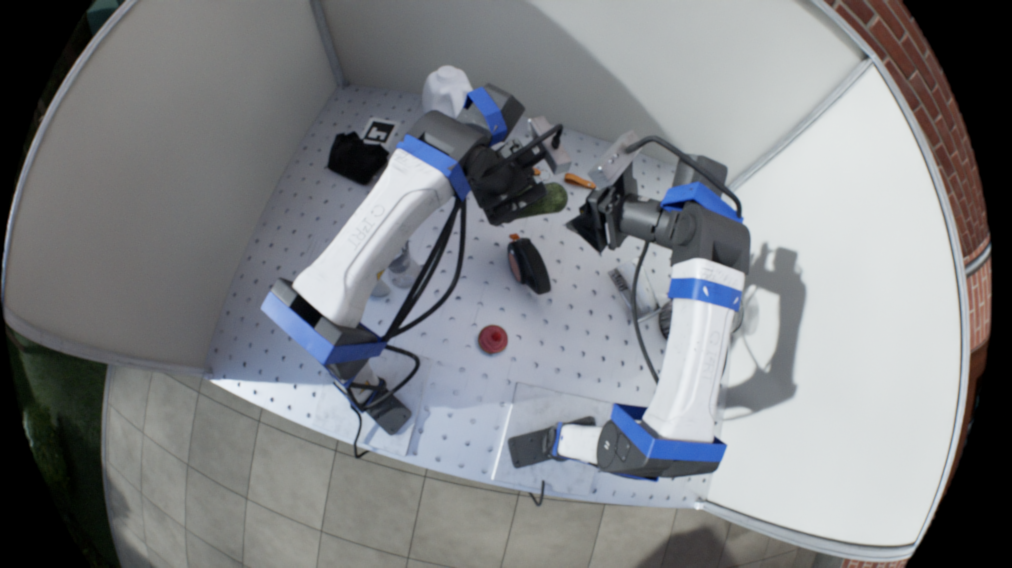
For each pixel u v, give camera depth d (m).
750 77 0.585
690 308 0.303
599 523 1.281
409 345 0.747
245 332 0.712
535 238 0.848
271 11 0.529
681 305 0.320
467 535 1.228
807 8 0.349
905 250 0.318
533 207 0.582
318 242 0.794
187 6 0.309
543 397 0.730
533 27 0.665
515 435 0.701
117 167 0.323
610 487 0.692
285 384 0.691
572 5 0.586
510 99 0.369
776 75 0.543
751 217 0.839
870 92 0.369
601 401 0.737
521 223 0.856
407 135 0.323
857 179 0.450
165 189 0.457
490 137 0.373
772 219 0.743
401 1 0.646
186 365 0.607
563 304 0.806
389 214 0.310
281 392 0.685
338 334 0.283
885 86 0.313
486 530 1.241
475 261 0.817
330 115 0.910
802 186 0.634
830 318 0.498
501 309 0.802
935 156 0.423
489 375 0.745
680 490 0.698
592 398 0.749
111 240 0.349
